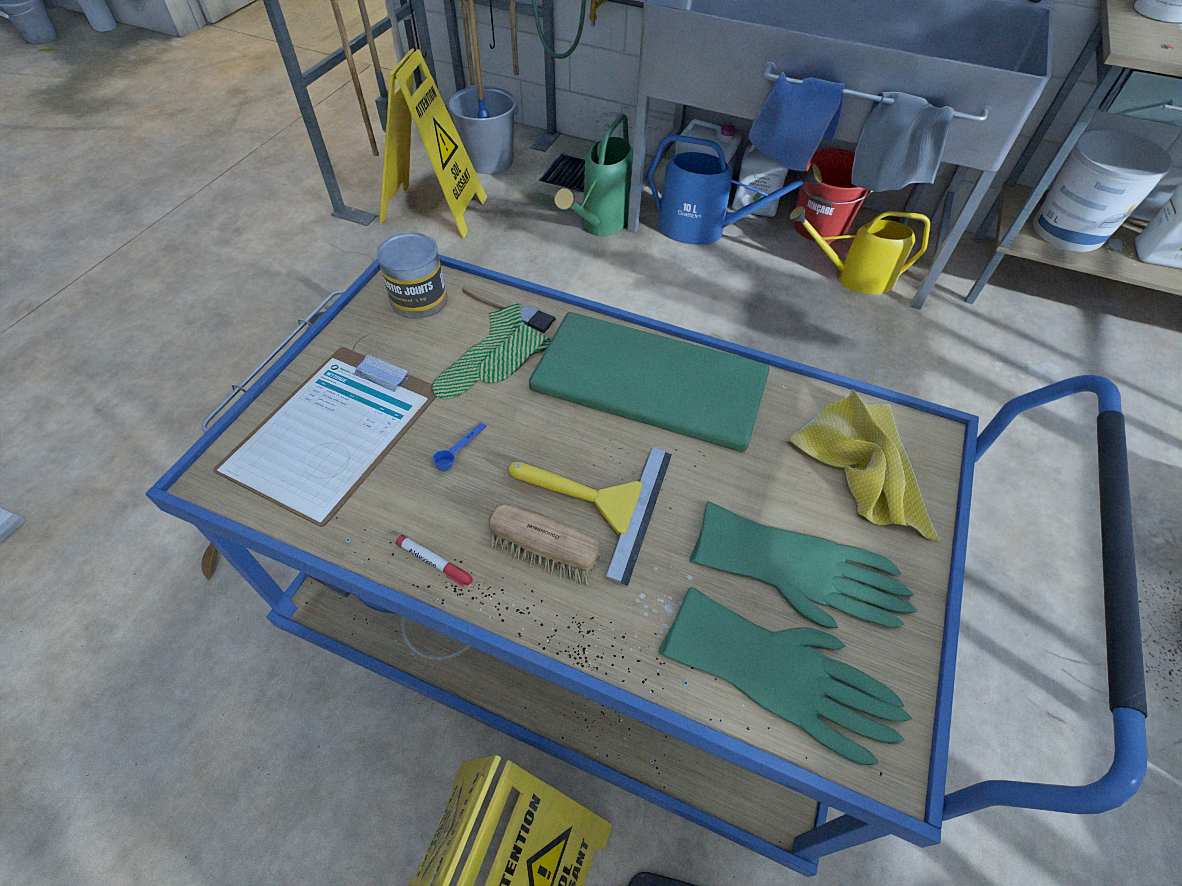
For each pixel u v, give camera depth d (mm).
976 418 1164
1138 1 1983
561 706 1353
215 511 1036
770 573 980
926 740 857
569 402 1182
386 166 2577
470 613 945
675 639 917
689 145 2717
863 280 2540
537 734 1310
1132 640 710
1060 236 2326
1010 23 2185
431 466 1094
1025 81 1862
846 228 2737
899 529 1042
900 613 959
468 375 1210
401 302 1271
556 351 1215
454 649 1418
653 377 1182
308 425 1134
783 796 1265
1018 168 2519
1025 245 2358
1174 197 2210
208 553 1857
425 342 1264
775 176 2714
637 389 1164
